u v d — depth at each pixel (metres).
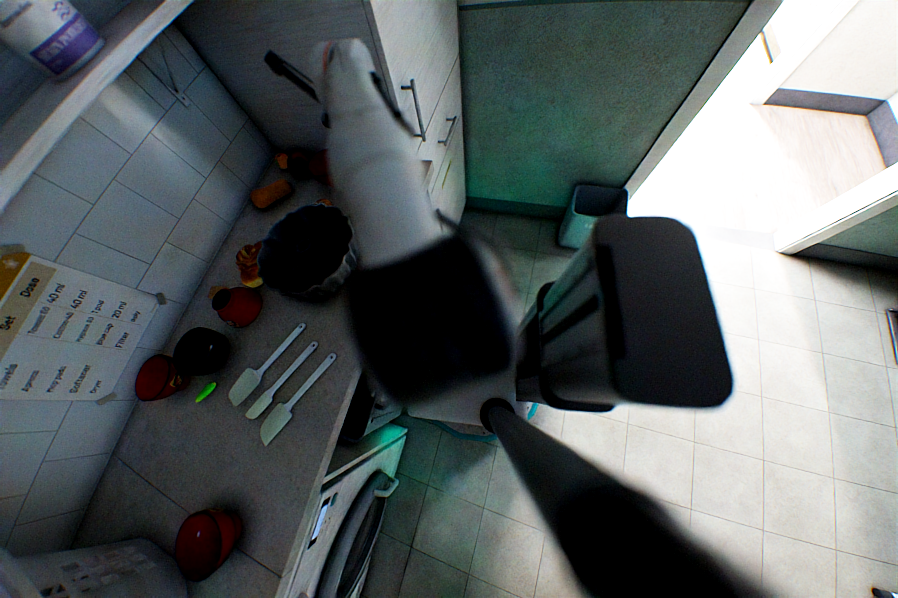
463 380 0.133
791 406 1.065
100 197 0.502
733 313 1.238
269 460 0.524
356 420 1.032
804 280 1.218
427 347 0.119
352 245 0.577
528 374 0.509
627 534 0.072
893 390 0.995
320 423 0.531
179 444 0.575
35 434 0.468
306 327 0.615
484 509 1.169
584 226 1.305
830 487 0.943
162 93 0.554
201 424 0.582
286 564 0.453
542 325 0.441
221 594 0.453
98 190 0.496
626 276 0.230
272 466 0.519
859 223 1.000
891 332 1.059
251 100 0.698
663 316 0.213
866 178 1.315
